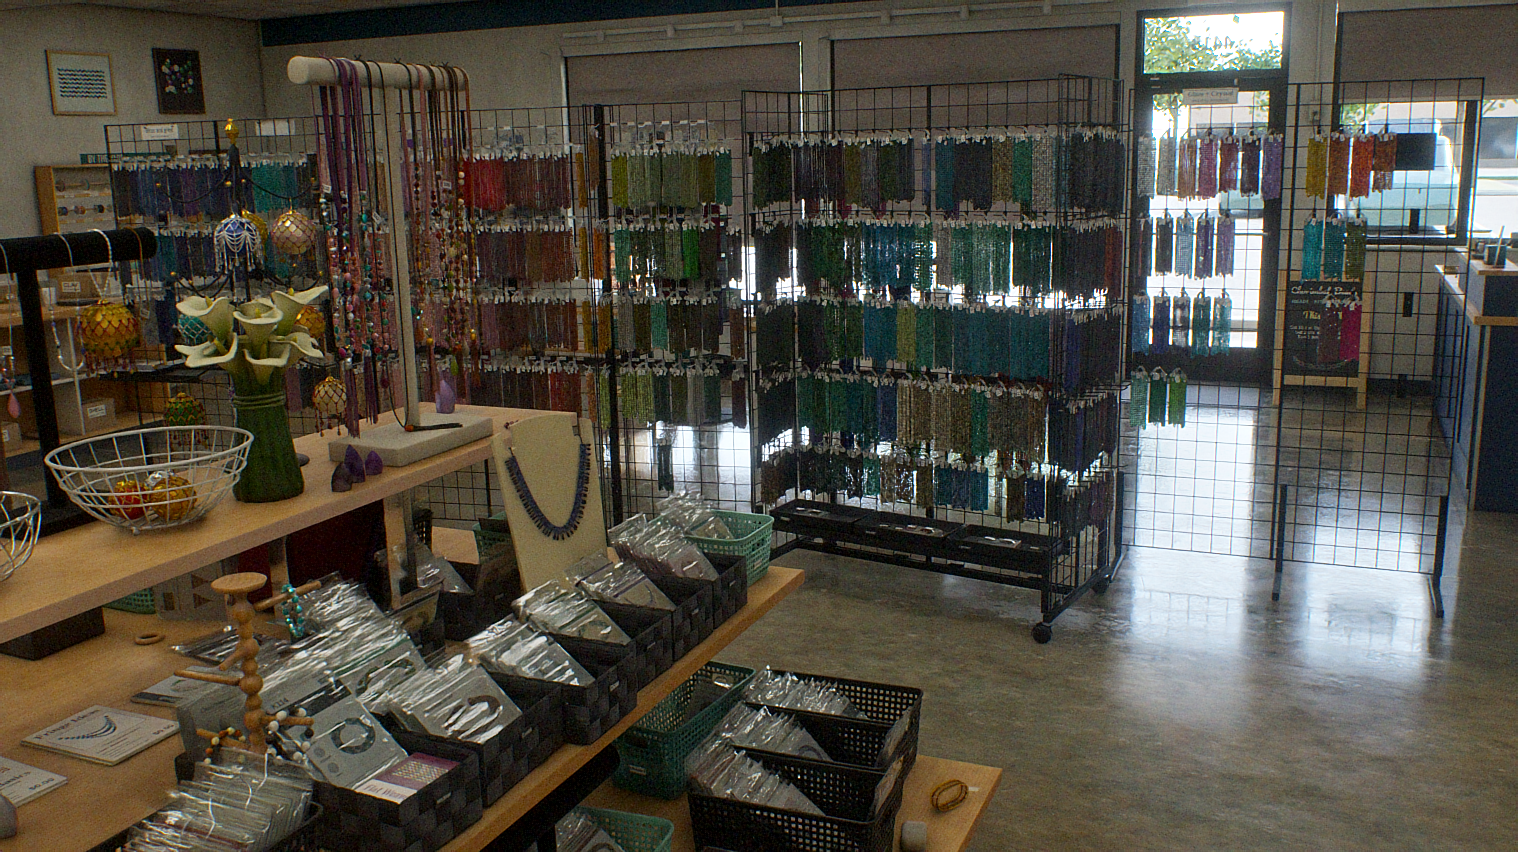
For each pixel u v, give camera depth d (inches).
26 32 389.51
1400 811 130.56
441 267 96.33
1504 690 158.26
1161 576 203.78
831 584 204.11
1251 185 188.82
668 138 208.77
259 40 474.69
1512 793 133.32
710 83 407.64
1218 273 193.39
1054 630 182.38
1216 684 162.72
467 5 435.61
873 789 89.62
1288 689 160.59
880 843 84.68
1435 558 190.16
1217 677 164.84
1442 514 188.58
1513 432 229.44
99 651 90.27
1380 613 185.28
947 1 370.63
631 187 209.76
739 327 209.51
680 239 209.53
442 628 85.02
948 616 188.92
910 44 379.49
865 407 199.18
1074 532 177.80
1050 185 175.94
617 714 76.83
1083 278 170.88
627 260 212.52
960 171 183.08
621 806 96.54
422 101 90.83
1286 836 126.59
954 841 90.48
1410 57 327.51
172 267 235.77
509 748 68.80
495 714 72.69
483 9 433.39
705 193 206.93
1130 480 262.03
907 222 189.19
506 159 214.06
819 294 203.02
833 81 392.20
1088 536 225.51
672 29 402.70
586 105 205.12
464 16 436.94
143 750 74.76
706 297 209.96
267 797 54.70
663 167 207.56
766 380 198.51
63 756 74.15
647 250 214.11
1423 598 190.78
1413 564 206.08
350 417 87.56
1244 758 142.96
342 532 96.73
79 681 85.03
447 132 93.61
